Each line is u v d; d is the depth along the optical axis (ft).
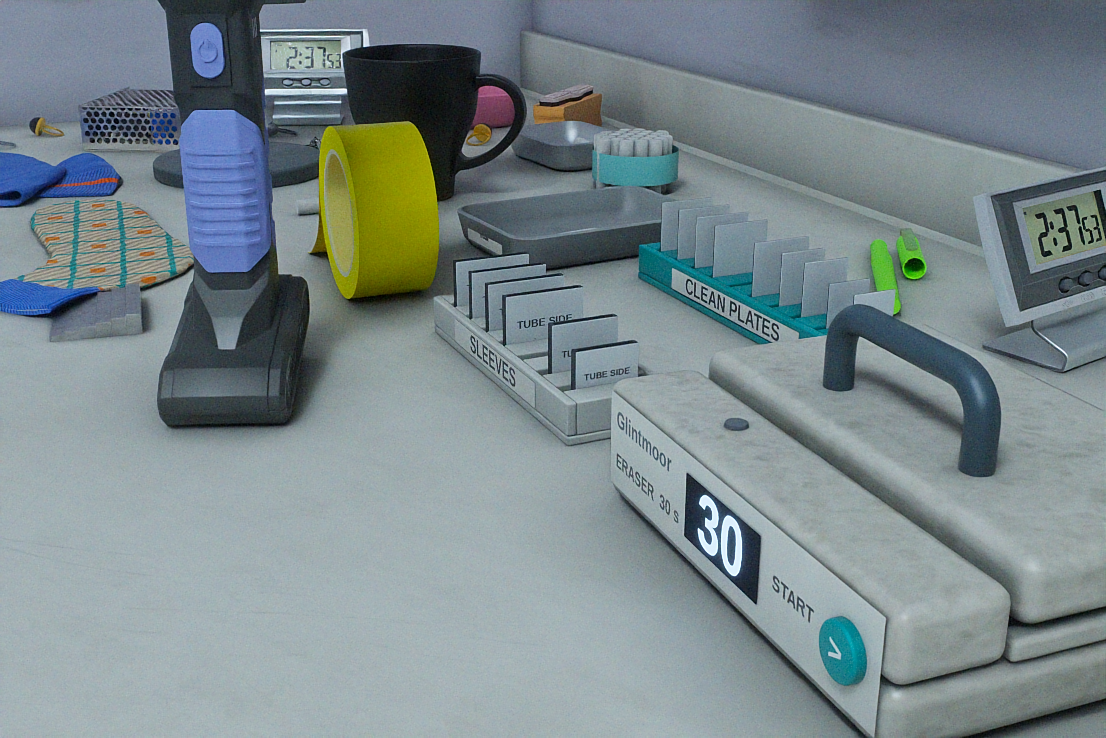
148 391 1.873
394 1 4.186
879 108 2.837
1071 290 1.971
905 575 1.080
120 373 1.940
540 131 3.468
